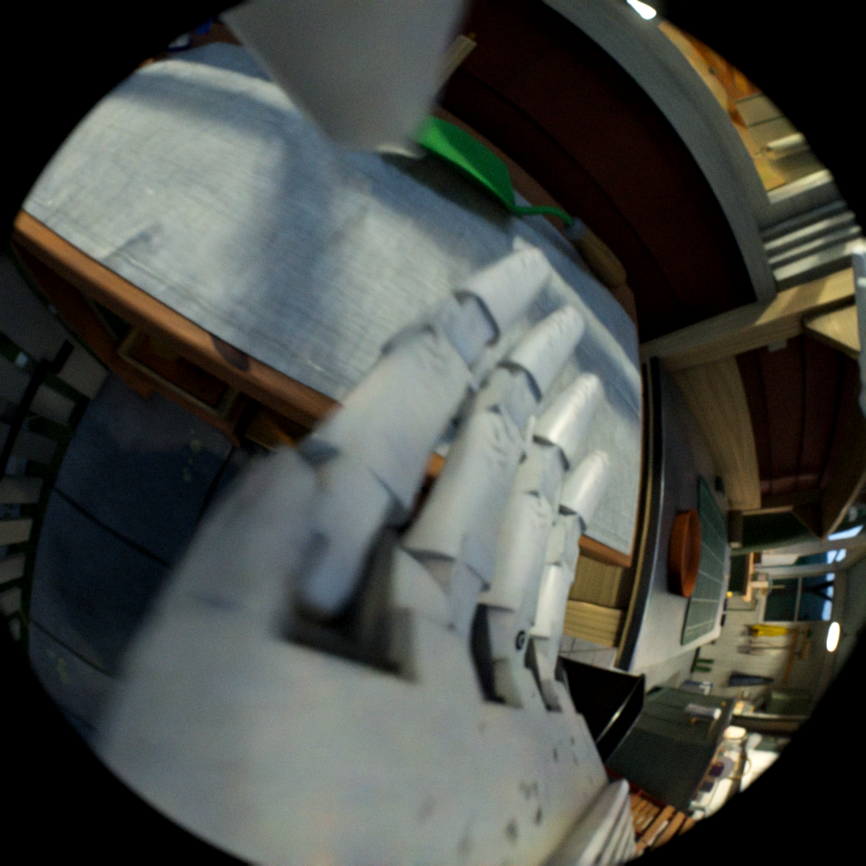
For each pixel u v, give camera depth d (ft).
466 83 0.669
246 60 0.339
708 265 0.935
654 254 1.031
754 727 3.213
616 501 0.720
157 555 1.770
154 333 0.300
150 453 1.895
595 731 2.003
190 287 0.296
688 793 1.533
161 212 0.268
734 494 2.020
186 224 0.292
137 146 0.220
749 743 2.393
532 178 0.908
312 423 0.404
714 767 1.677
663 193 0.782
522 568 0.169
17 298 0.455
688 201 0.753
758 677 5.961
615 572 1.018
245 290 0.338
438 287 0.516
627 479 0.775
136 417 1.856
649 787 2.225
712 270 0.943
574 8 0.224
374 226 0.467
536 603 0.166
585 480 0.262
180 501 1.983
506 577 0.165
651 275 1.149
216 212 0.319
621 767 3.005
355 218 0.449
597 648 4.523
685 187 0.711
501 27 0.412
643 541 0.927
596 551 0.644
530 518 0.193
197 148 0.294
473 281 0.184
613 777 2.934
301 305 0.379
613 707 2.211
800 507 1.613
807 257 0.544
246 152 0.348
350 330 0.413
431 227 0.540
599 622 0.924
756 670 6.295
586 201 0.981
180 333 0.289
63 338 0.989
